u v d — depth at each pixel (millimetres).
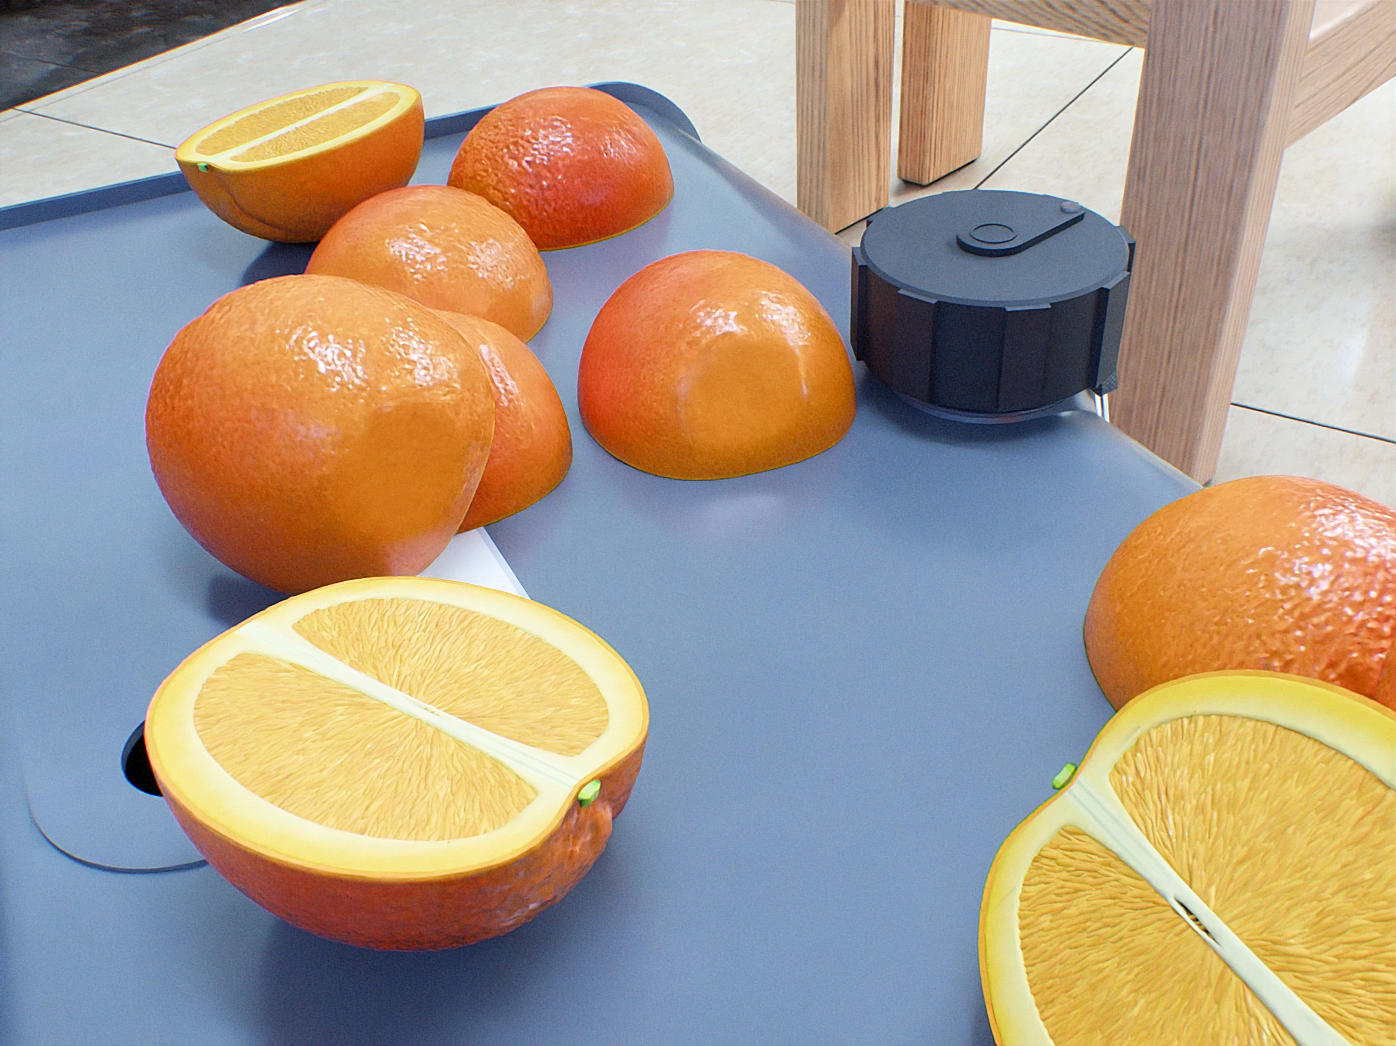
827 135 996
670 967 234
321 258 402
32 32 1589
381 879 199
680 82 1351
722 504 342
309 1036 227
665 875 250
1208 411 723
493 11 1575
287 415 288
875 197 1068
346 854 202
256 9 1625
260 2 1648
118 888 254
